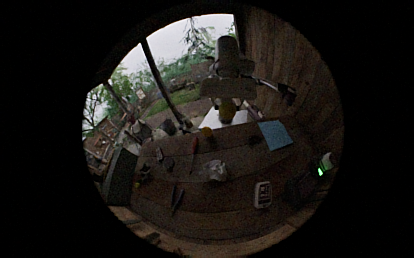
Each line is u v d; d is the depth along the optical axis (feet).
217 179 0.849
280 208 0.335
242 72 0.926
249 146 1.130
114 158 0.667
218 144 1.262
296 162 0.668
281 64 1.029
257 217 0.376
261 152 1.011
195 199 0.704
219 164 0.966
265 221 0.289
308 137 0.811
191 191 0.791
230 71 0.605
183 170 1.027
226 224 0.399
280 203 0.389
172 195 0.708
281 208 0.328
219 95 0.735
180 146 1.349
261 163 0.898
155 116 8.723
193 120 6.187
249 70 0.856
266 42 0.910
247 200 0.598
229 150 1.156
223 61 0.532
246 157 1.022
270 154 0.943
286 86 1.142
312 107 0.641
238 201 0.618
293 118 1.284
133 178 0.847
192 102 8.607
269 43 0.849
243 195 0.662
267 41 0.846
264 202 0.442
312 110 0.659
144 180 0.801
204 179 0.855
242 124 1.461
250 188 0.705
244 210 0.505
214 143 1.287
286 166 0.715
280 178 0.641
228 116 0.761
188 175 0.967
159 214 0.446
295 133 1.011
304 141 0.812
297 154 0.741
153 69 2.339
